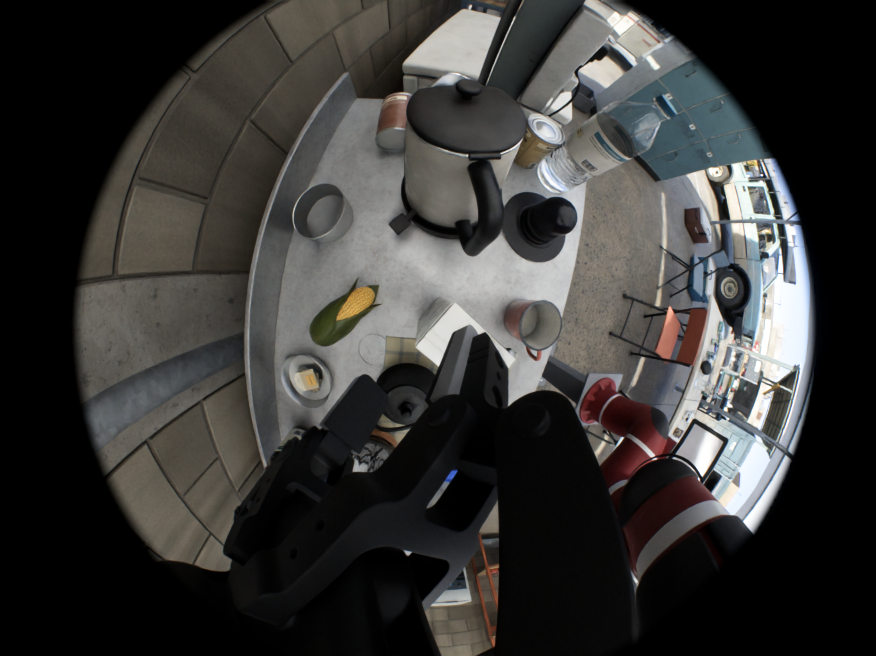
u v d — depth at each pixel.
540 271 0.389
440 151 0.145
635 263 1.381
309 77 0.202
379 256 0.354
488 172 0.152
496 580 1.360
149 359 0.111
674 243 1.405
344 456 0.076
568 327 1.409
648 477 0.110
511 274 0.384
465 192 0.210
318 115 0.206
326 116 0.226
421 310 0.381
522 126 0.131
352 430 0.084
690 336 0.755
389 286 0.366
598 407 0.611
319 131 0.239
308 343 0.369
